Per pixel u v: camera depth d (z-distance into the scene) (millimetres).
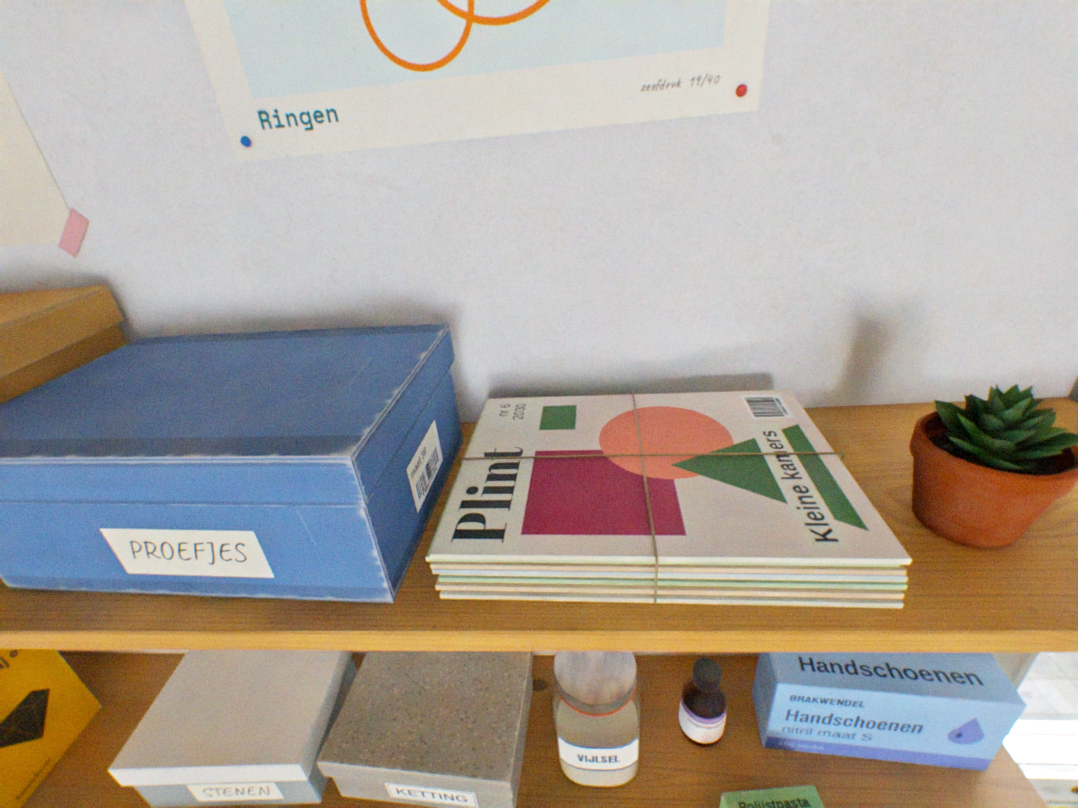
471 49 386
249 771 548
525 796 575
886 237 431
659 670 691
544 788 581
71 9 391
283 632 330
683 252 448
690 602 320
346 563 328
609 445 418
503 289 475
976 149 396
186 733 579
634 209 434
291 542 324
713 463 385
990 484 306
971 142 394
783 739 583
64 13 393
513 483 385
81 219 467
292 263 476
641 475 380
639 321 481
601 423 449
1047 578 314
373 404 331
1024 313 454
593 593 330
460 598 340
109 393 386
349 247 465
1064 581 311
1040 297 446
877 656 555
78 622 352
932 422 363
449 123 411
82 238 475
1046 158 396
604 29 375
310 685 617
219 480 299
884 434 460
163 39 397
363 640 327
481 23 378
